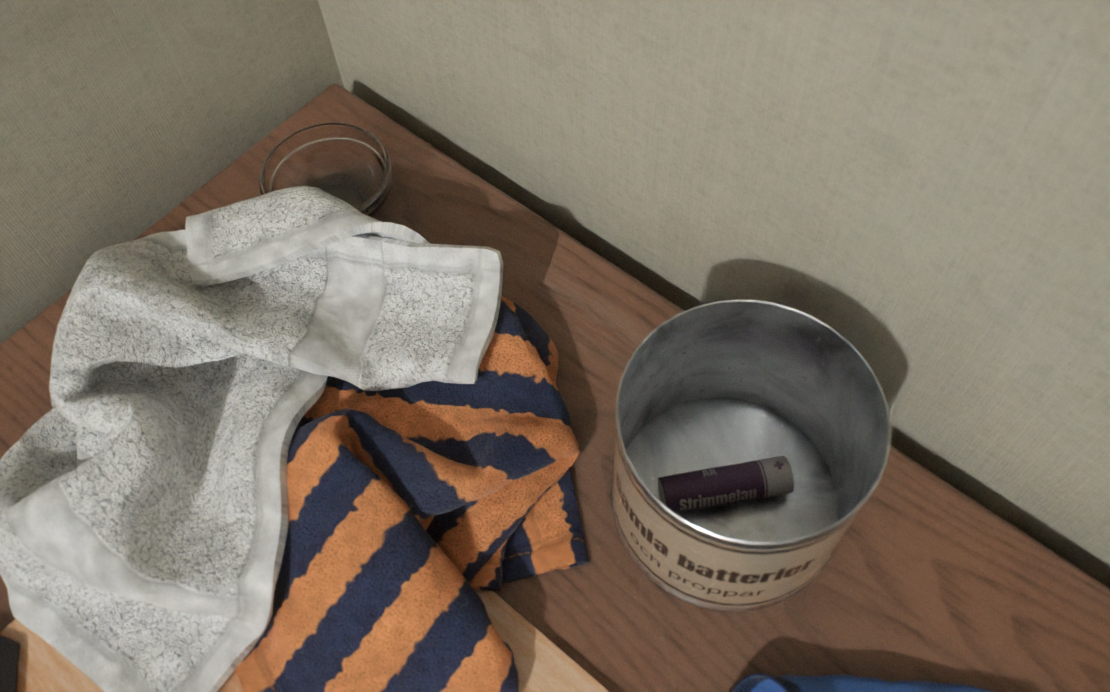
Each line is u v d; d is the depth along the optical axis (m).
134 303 0.368
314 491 0.337
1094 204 0.261
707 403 0.391
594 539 0.367
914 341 0.353
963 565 0.355
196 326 0.367
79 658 0.345
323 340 0.377
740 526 0.364
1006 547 0.357
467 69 0.434
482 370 0.380
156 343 0.371
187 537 0.347
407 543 0.330
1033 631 0.342
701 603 0.349
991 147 0.271
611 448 0.386
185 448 0.369
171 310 0.365
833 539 0.306
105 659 0.345
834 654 0.341
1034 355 0.316
